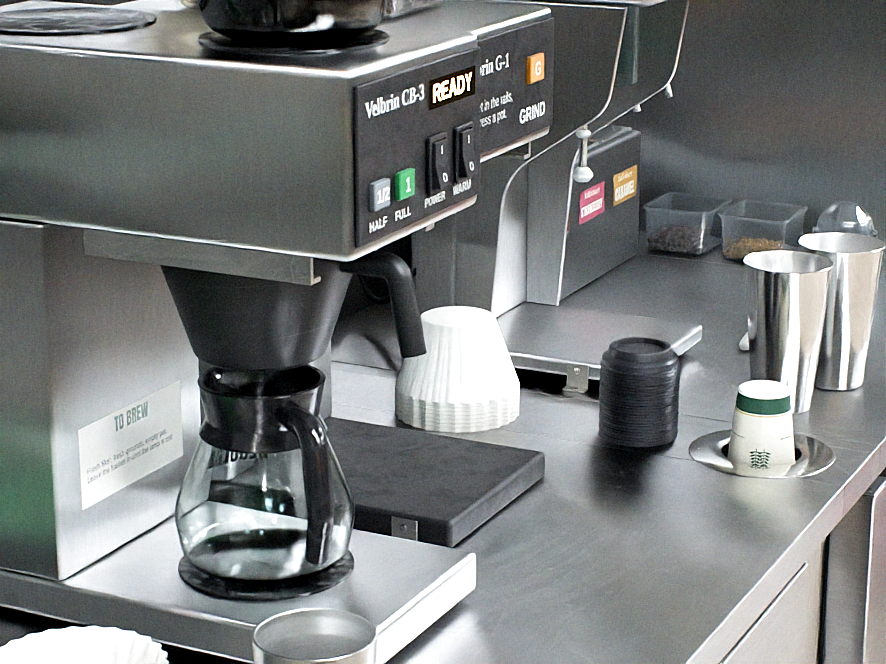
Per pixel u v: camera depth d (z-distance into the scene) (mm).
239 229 1636
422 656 1781
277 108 1591
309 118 1581
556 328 2616
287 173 1602
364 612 1758
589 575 1949
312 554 1738
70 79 1672
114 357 1845
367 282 2826
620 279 2975
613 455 2266
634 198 3061
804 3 3081
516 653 1787
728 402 2441
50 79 1681
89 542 1847
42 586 1828
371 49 1654
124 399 1868
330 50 1634
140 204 1673
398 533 2023
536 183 2683
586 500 2136
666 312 2810
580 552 2003
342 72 1561
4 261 1752
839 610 2381
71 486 1811
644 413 2283
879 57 3051
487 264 2504
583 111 2395
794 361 2371
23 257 1742
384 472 2129
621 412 2289
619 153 2984
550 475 2206
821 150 3127
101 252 1713
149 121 1648
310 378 1834
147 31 1749
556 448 2288
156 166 1656
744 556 1993
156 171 1657
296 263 1629
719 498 2141
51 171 1705
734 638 1886
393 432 2248
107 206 1688
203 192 1642
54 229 1742
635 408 2282
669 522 2077
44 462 1790
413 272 2677
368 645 1453
